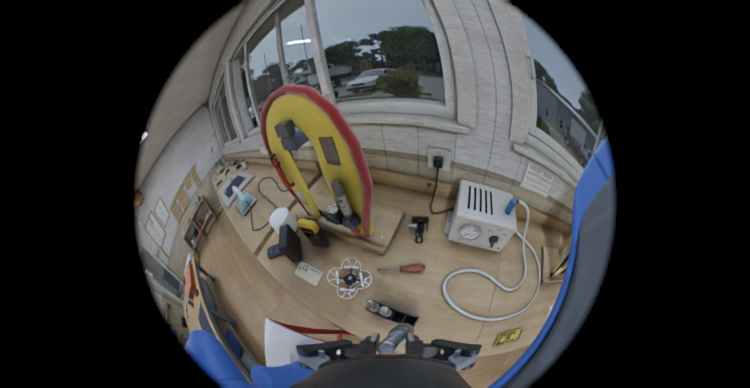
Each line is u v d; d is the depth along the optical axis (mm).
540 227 412
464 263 447
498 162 433
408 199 677
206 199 2013
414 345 82
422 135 525
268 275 1392
